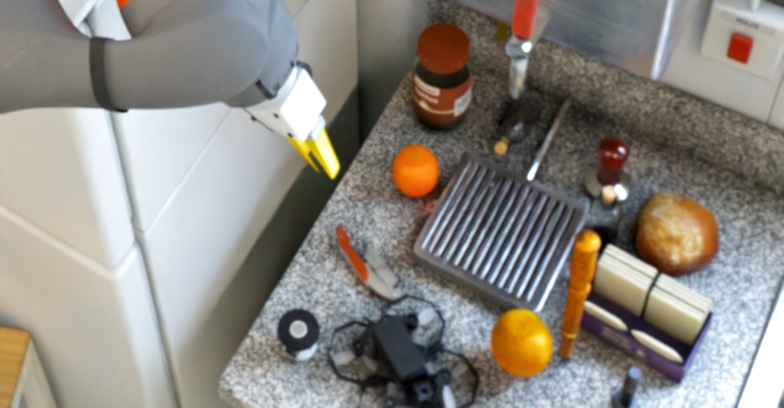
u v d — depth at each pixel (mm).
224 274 1757
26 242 1569
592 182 1639
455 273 1574
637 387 1420
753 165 1602
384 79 1991
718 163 1637
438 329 1556
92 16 1242
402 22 1875
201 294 1708
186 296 1665
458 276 1573
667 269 1536
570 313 1432
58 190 1402
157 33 958
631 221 1609
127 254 1488
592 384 1482
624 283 1500
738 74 1546
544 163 1684
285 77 1083
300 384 1538
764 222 1579
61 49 981
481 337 1541
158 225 1518
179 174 1521
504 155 1701
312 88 1133
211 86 983
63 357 1770
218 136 1584
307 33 1728
